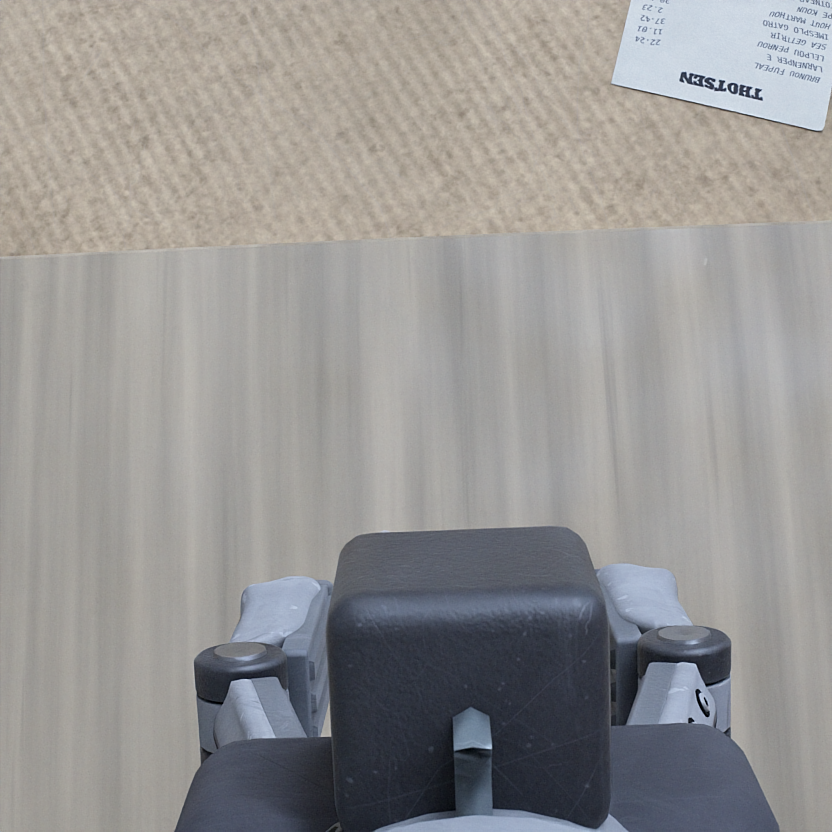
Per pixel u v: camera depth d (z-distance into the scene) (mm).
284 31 576
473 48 569
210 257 530
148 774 481
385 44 572
